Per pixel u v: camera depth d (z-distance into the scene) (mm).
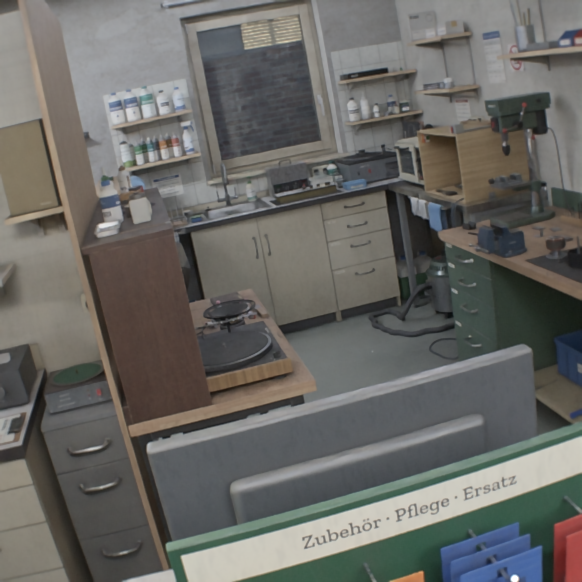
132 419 2143
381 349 4505
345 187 4960
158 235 2033
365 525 588
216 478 732
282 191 5184
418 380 756
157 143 5068
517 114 3421
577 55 3246
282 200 4911
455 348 4296
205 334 2631
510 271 3272
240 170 5454
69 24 4827
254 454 734
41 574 2222
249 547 571
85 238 2158
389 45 5321
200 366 2149
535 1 3461
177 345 2120
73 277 2696
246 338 2436
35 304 2688
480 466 599
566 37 3017
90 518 2396
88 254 2202
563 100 3472
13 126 2326
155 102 5074
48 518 2211
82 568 2502
